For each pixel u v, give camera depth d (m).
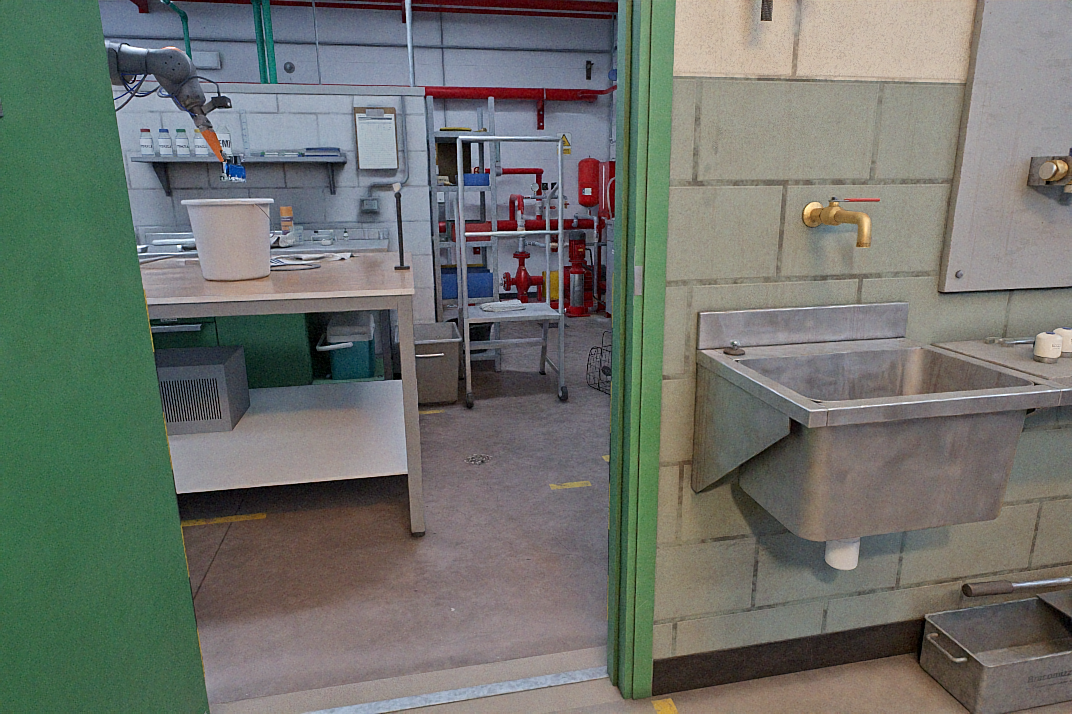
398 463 2.431
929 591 1.744
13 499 0.781
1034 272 1.547
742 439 1.268
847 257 1.462
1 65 0.801
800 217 1.416
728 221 1.385
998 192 1.477
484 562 2.224
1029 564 1.794
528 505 2.617
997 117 1.432
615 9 6.438
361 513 2.565
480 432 3.398
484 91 6.598
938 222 1.487
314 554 2.281
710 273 1.405
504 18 6.658
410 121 3.887
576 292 6.326
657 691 1.635
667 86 1.288
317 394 3.251
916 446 1.143
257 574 2.166
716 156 1.347
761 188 1.383
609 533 1.617
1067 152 1.489
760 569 1.615
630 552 1.529
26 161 0.842
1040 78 1.431
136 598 1.082
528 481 2.830
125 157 3.636
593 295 6.247
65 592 0.878
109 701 0.978
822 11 1.320
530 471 2.929
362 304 2.154
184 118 3.649
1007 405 1.118
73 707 0.883
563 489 2.752
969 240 1.491
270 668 1.742
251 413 2.986
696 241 1.381
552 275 6.641
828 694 1.636
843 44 1.345
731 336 1.434
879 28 1.353
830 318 1.473
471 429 3.441
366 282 2.312
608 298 6.123
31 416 0.824
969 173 1.451
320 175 3.857
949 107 1.426
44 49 0.897
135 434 1.110
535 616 1.942
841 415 1.055
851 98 1.376
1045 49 1.417
